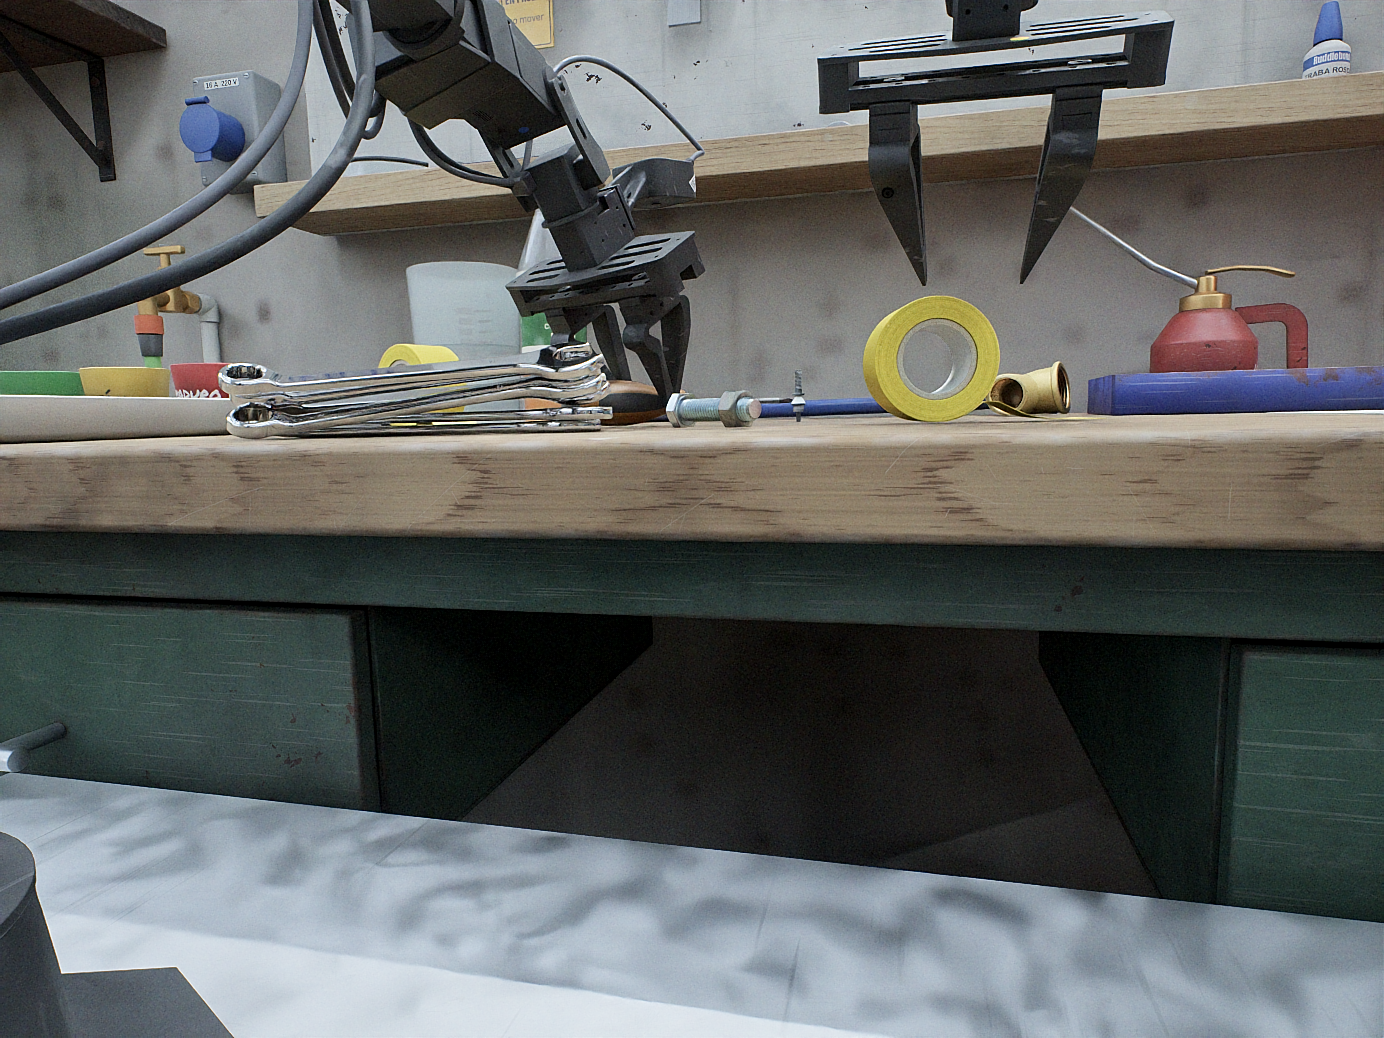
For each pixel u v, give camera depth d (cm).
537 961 29.8
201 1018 26.0
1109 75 36.6
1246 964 28.8
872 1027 26.2
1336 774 32.3
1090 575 33.7
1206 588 32.8
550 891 34.1
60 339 120.7
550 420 46.0
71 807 42.6
